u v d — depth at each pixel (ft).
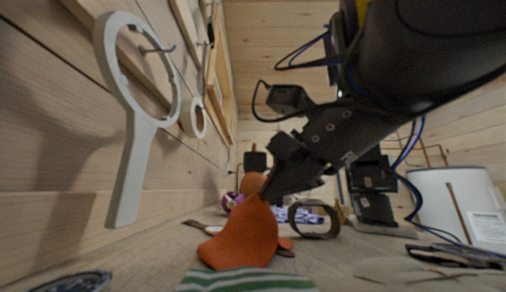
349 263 0.466
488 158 4.402
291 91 0.494
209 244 0.480
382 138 0.360
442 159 5.450
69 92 0.477
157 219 0.862
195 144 1.598
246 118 6.691
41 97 0.414
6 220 0.323
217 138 2.683
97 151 0.569
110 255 0.477
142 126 0.566
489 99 4.406
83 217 0.474
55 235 0.406
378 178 0.843
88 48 0.530
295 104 0.496
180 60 1.221
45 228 0.386
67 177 0.477
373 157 0.863
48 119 0.429
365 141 0.356
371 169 0.867
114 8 0.563
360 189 0.950
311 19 3.065
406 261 0.333
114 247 0.539
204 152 1.924
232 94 4.391
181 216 1.136
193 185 1.565
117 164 0.657
